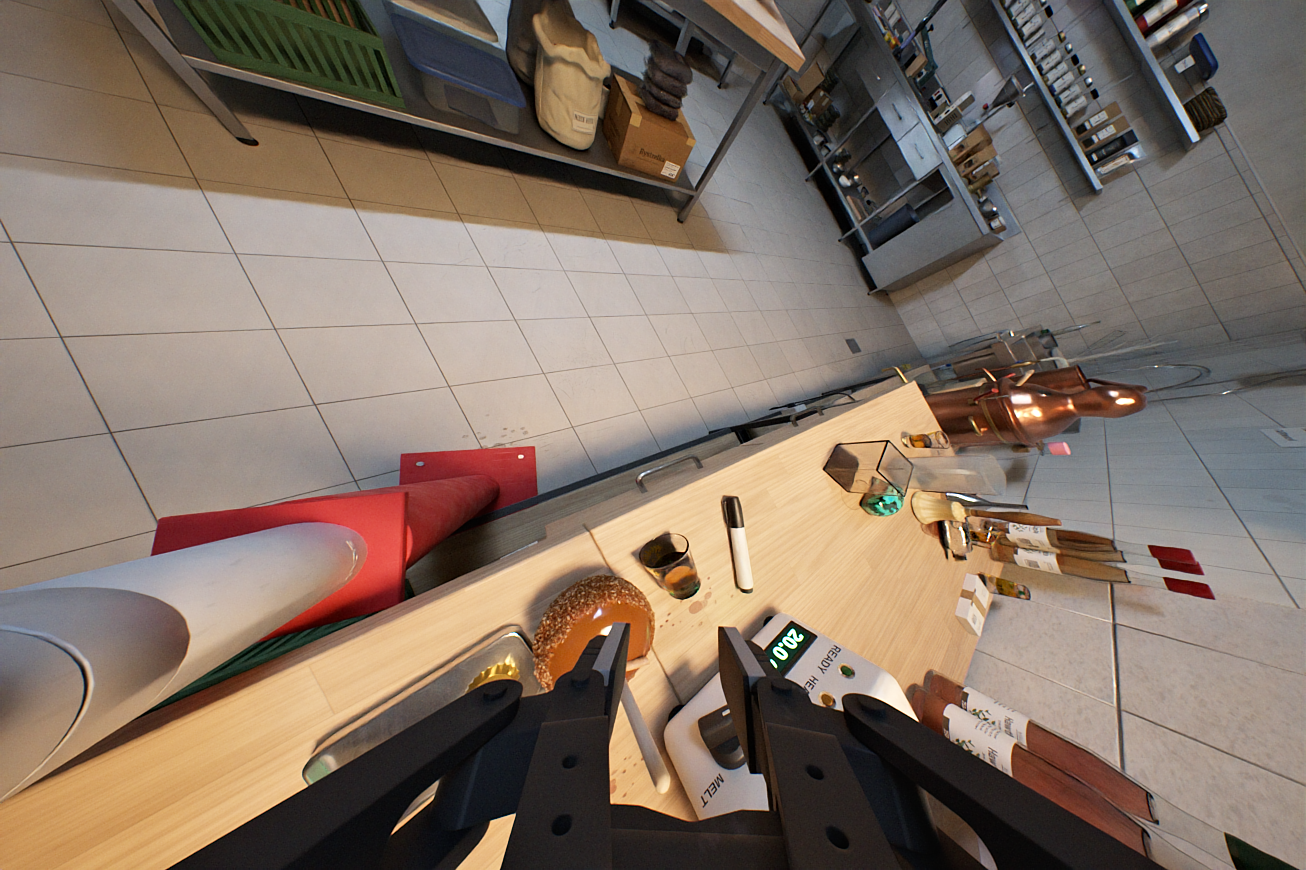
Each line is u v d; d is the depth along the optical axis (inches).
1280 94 59.59
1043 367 71.96
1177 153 69.48
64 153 27.12
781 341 76.52
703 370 59.78
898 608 16.25
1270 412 36.71
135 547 23.47
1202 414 41.27
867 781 2.00
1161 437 38.52
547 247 49.66
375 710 6.13
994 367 52.57
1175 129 68.16
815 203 113.96
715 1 32.59
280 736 5.65
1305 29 56.05
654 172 54.65
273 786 5.47
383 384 33.94
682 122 50.03
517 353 42.40
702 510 11.73
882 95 88.77
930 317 118.31
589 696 2.36
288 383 30.19
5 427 22.18
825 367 83.88
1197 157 67.99
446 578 26.46
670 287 61.65
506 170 49.82
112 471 23.88
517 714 2.32
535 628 8.05
